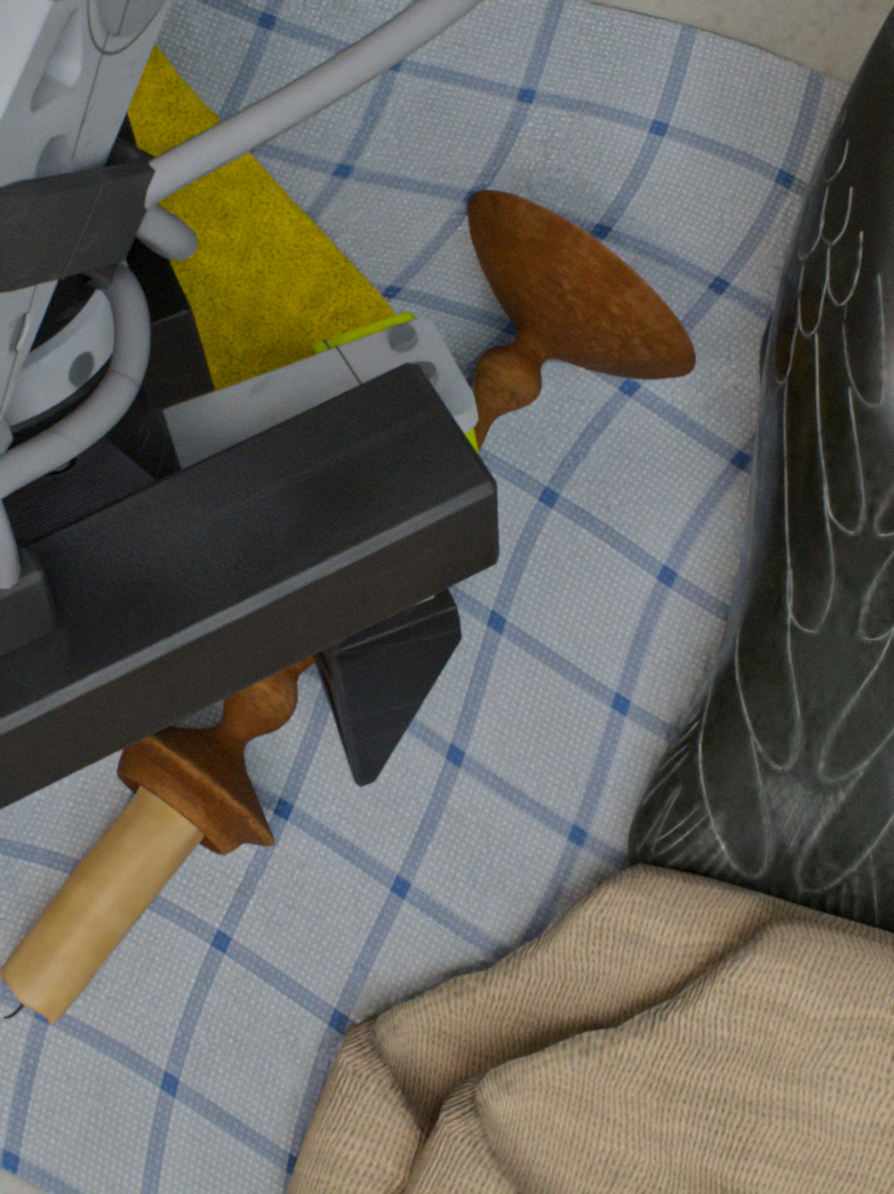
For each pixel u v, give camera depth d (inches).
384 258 27.70
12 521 20.66
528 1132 23.54
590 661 26.37
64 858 25.77
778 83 28.27
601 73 28.32
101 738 20.32
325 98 18.28
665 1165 23.45
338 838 25.84
